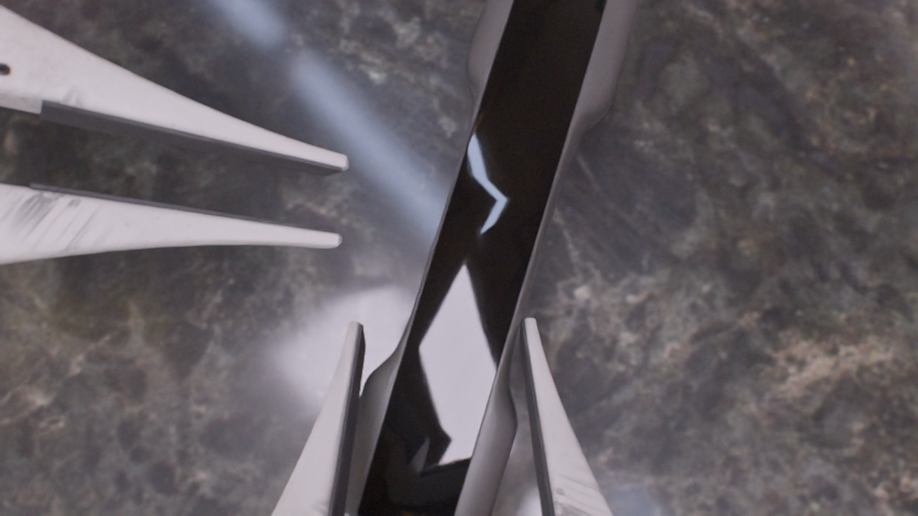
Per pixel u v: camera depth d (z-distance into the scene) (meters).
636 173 0.274
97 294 0.279
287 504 0.148
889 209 0.267
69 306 0.279
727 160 0.273
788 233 0.268
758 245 0.268
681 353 0.265
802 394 0.261
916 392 0.259
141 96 0.140
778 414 0.260
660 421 0.262
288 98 0.285
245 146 0.156
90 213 0.133
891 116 0.272
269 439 0.268
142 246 0.141
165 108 0.143
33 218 0.127
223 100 0.286
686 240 0.270
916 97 0.272
